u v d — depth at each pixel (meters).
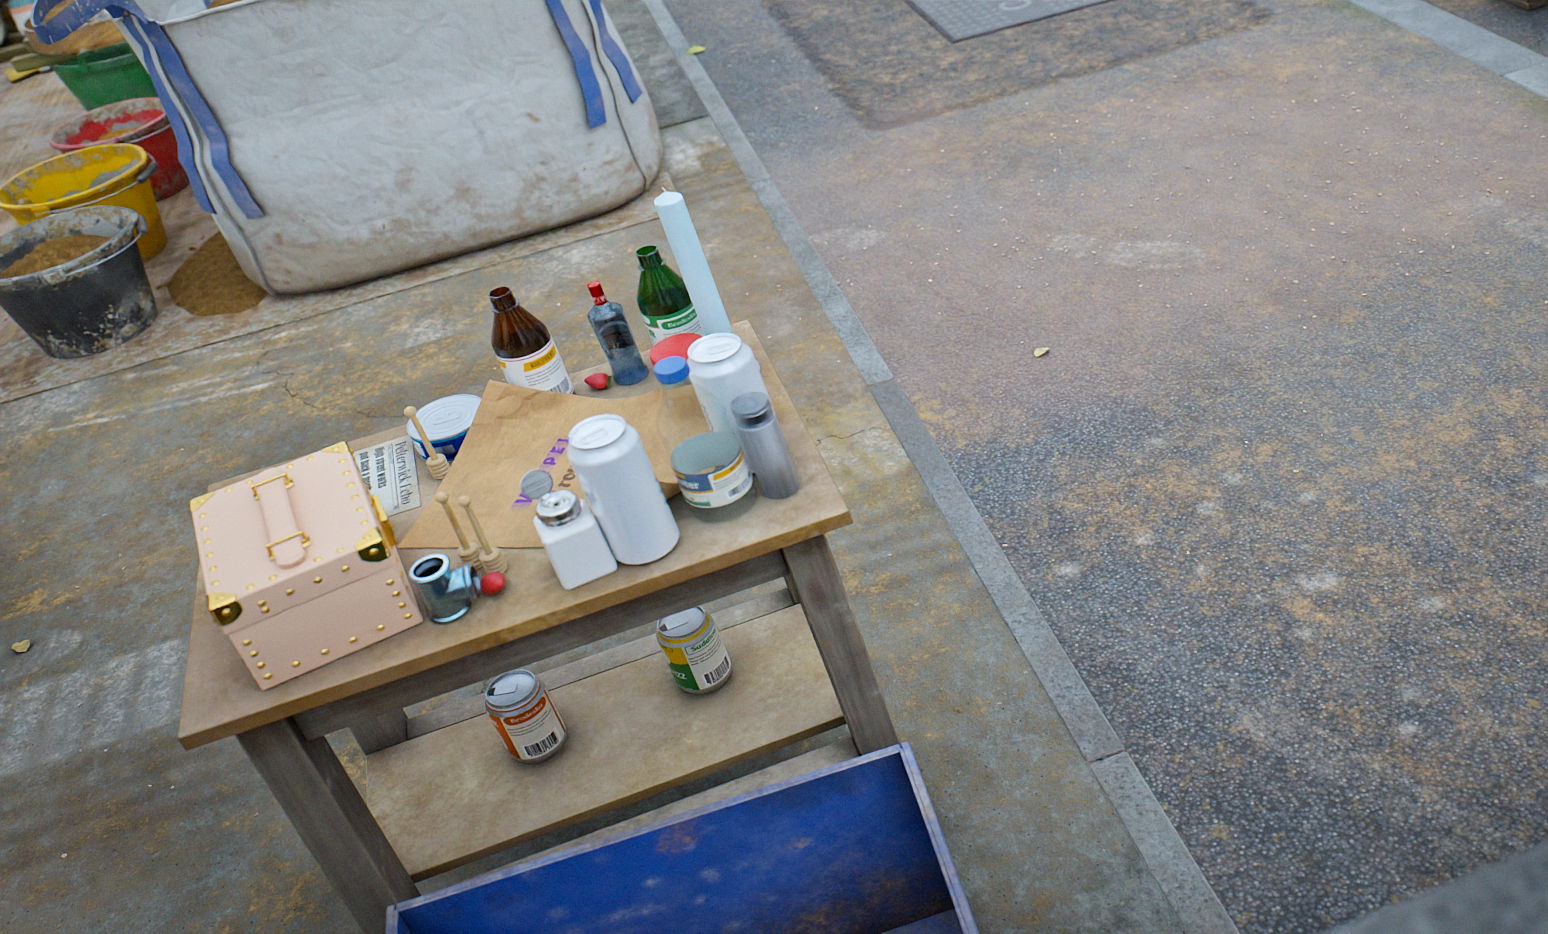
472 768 1.827
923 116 3.728
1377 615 2.044
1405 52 3.606
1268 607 2.089
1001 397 2.629
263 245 3.306
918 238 3.183
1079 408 2.564
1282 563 2.160
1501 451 2.296
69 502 2.810
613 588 1.514
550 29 3.299
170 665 2.355
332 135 3.232
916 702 2.039
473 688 2.201
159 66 3.132
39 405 3.155
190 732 1.429
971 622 2.156
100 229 3.451
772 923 1.686
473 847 1.720
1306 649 2.011
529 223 3.408
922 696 2.047
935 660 2.102
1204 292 2.821
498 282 3.311
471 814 1.764
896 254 3.137
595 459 1.476
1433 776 1.804
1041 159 3.417
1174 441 2.444
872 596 2.236
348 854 1.576
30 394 3.198
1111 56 3.869
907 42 4.182
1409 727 1.873
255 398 3.037
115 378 3.206
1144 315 2.785
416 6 3.196
